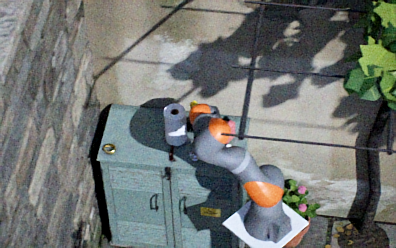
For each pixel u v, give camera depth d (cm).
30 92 486.9
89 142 619.4
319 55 577.6
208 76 603.7
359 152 636.6
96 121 636.5
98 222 671.2
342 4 546.7
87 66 594.0
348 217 689.4
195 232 651.9
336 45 569.8
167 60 598.3
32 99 492.4
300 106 612.2
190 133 617.0
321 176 660.1
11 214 474.6
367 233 679.6
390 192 662.5
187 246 666.2
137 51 596.2
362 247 674.2
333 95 600.9
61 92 545.4
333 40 567.3
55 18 513.6
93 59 606.7
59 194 561.4
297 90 602.0
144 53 596.6
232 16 564.3
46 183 531.0
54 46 522.3
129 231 663.0
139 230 660.1
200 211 634.9
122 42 592.3
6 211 468.6
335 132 625.6
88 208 635.8
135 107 630.4
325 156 644.3
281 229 568.4
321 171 656.2
